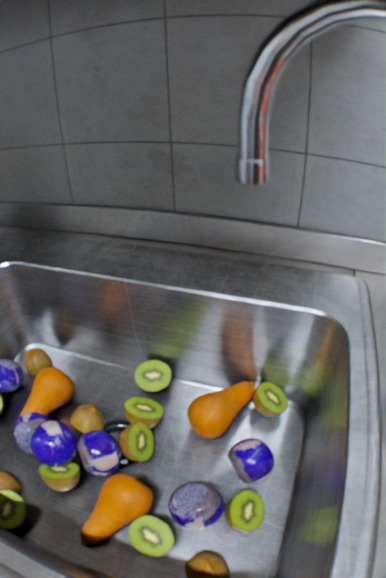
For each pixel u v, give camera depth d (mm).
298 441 492
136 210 586
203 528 366
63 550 357
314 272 516
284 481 440
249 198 529
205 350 546
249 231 546
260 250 560
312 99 410
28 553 217
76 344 638
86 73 471
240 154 246
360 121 405
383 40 323
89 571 331
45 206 635
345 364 386
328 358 458
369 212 478
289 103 424
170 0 372
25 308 626
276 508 407
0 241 639
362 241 494
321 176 472
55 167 594
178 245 595
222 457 480
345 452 290
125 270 538
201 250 580
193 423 491
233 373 556
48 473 416
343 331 421
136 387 591
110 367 628
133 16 398
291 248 541
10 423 522
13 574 193
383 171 434
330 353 453
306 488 378
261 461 408
